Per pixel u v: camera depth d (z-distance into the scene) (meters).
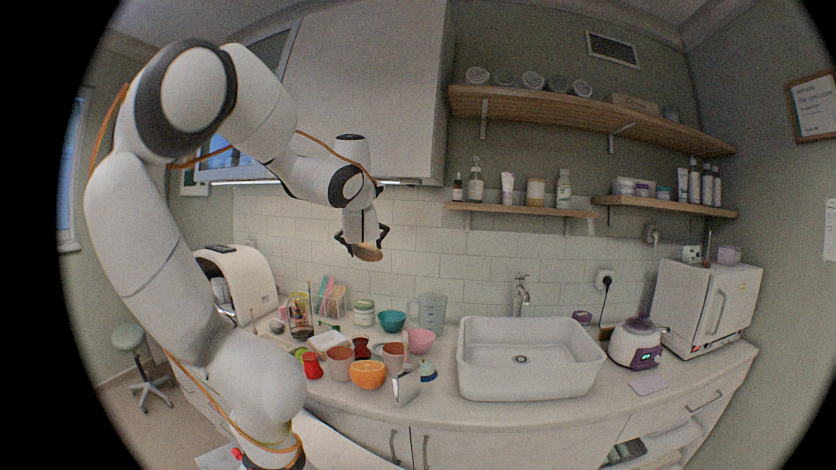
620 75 0.935
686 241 0.949
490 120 0.980
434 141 0.697
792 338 0.242
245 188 1.039
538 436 0.467
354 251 0.720
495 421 0.469
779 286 0.391
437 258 1.007
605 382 0.575
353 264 1.025
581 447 0.465
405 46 0.663
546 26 0.940
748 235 0.618
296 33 0.673
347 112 0.681
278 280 1.052
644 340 0.602
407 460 0.490
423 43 0.660
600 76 0.942
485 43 0.960
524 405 0.524
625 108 0.707
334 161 0.468
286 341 0.643
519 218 0.984
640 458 0.538
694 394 0.443
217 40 0.893
